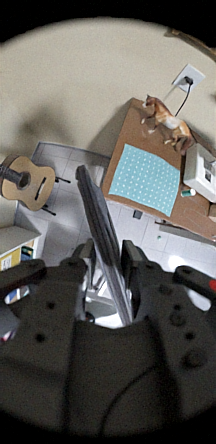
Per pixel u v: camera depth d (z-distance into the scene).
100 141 0.792
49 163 0.995
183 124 0.229
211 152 0.384
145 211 0.380
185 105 0.257
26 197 0.684
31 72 0.165
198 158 0.296
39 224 1.060
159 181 0.372
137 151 0.350
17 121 0.506
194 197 0.397
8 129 0.476
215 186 0.315
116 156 0.347
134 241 1.183
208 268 1.399
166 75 0.155
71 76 0.235
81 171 0.058
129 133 0.339
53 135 0.792
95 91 0.328
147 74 0.181
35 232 1.064
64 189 1.047
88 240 0.087
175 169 0.373
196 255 1.320
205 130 0.325
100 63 0.165
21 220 1.032
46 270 0.052
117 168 0.352
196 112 0.260
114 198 0.364
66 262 0.053
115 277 0.071
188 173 0.342
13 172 0.489
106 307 0.555
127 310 0.078
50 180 0.845
